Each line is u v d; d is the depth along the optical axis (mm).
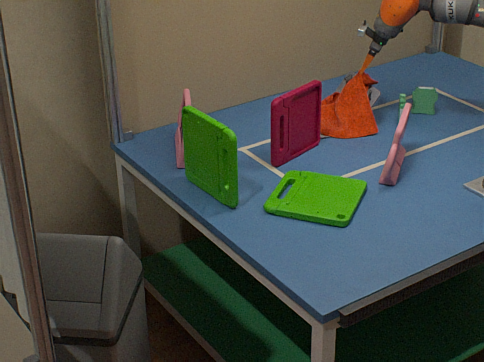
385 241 2495
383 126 3211
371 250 2454
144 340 2710
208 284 3209
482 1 2860
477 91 3503
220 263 3334
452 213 2633
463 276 3232
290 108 2861
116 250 2368
